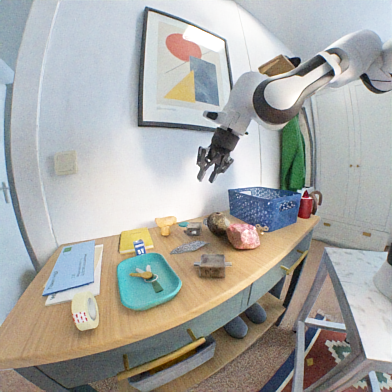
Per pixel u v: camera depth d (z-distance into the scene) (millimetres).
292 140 800
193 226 451
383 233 785
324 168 1345
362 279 251
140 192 505
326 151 1285
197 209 639
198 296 206
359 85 764
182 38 460
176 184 573
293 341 499
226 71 608
